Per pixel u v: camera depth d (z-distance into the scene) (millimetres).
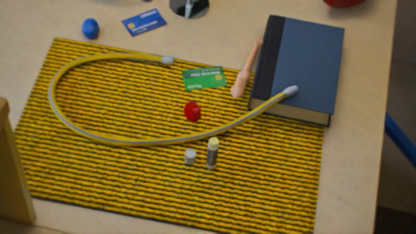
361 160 1355
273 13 1576
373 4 1611
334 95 1383
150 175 1304
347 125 1403
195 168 1319
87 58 1446
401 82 2452
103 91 1414
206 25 1543
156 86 1429
